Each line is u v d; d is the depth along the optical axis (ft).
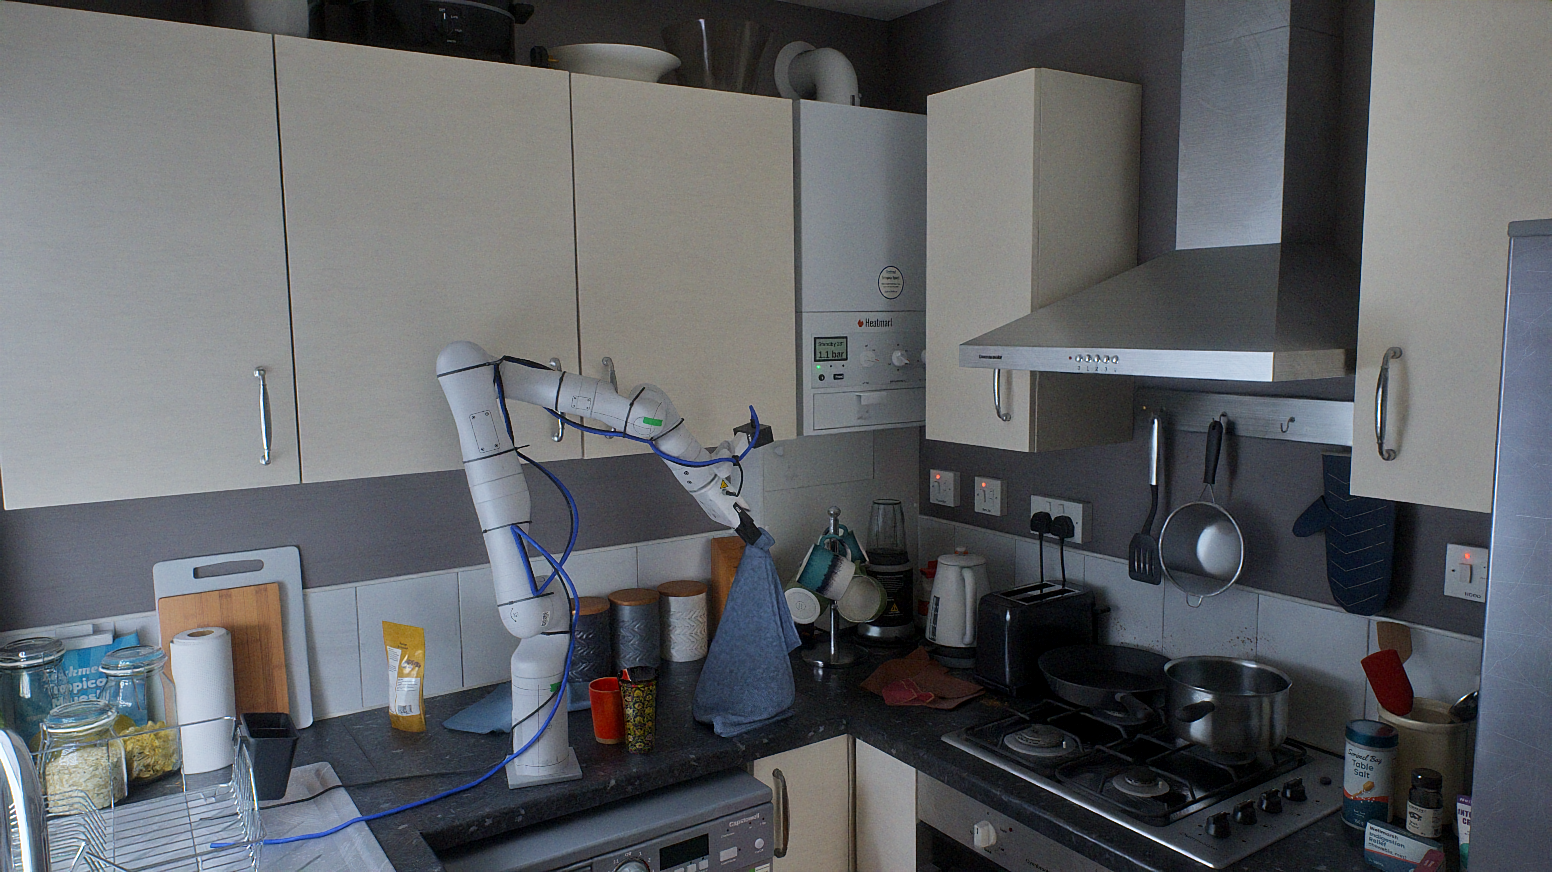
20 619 5.983
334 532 6.883
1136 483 7.257
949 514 8.833
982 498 8.357
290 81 5.561
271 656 6.593
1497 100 4.399
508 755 6.211
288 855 5.213
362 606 6.999
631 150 6.674
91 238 5.137
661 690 7.371
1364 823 5.274
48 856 3.598
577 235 6.524
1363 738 5.236
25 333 5.025
